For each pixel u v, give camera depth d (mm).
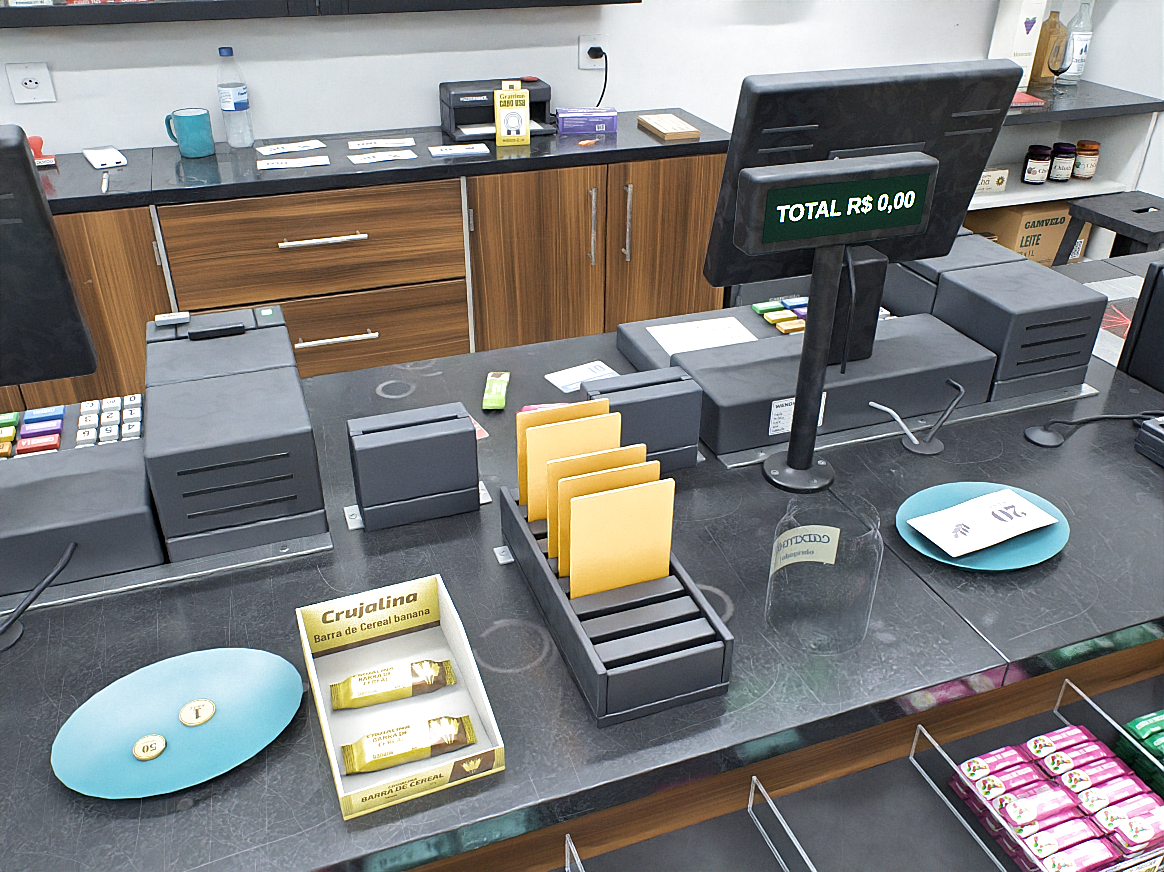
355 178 2172
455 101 2374
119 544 911
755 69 2785
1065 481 1083
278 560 950
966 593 917
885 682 817
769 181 876
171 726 764
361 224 2229
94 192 2023
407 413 997
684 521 1012
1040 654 850
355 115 2466
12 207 786
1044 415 1211
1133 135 2995
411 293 2352
